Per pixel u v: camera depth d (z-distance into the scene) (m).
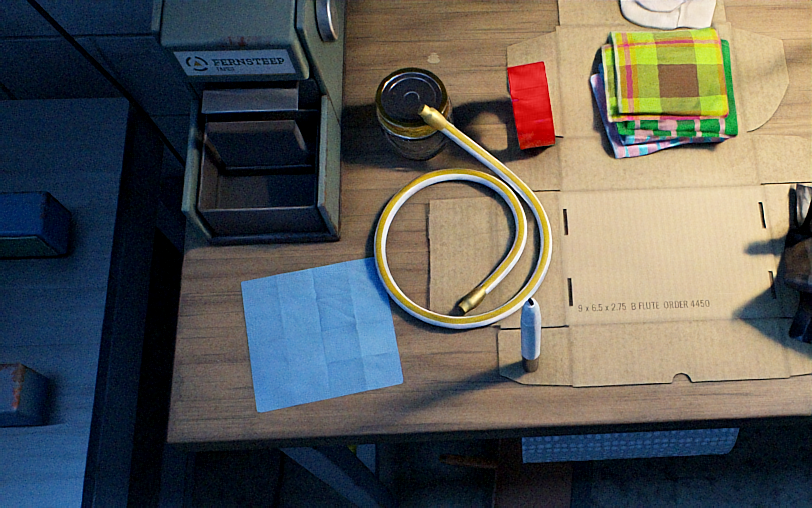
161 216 1.461
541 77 0.823
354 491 1.360
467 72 0.934
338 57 0.890
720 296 0.854
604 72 0.916
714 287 0.857
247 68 0.767
